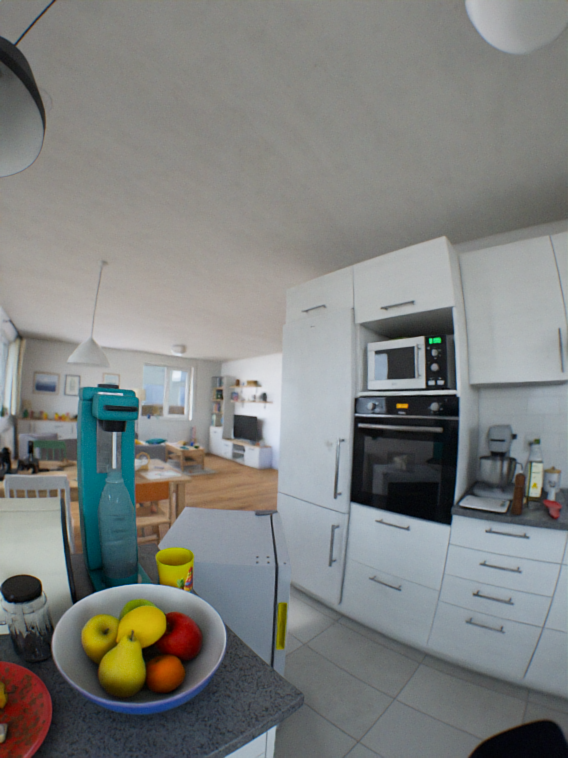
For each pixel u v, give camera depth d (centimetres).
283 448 198.9
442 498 117.3
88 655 27.5
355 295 166.0
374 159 109.9
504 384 128.1
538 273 104.3
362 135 97.2
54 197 125.5
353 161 113.2
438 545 114.9
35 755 12.5
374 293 155.9
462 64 54.2
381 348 154.2
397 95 74.5
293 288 208.3
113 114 82.5
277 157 114.8
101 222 158.5
